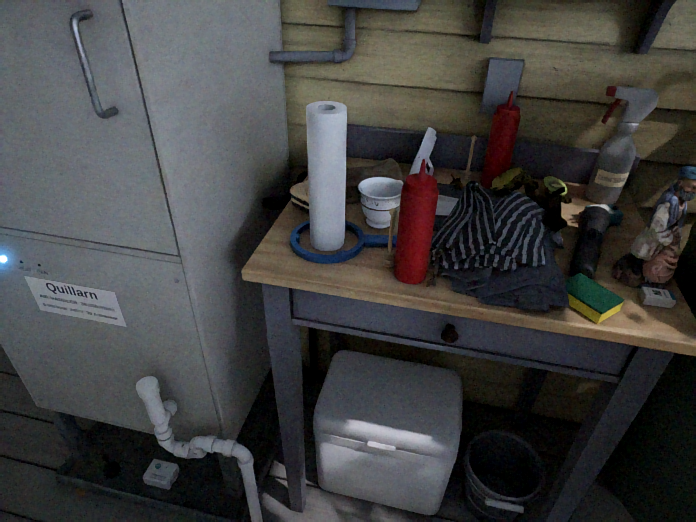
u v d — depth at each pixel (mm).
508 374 1523
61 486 1364
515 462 1347
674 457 836
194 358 952
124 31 593
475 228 800
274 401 1612
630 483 967
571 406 1543
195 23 716
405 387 1254
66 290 920
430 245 748
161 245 790
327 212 799
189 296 851
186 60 708
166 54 658
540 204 909
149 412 984
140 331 942
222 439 1109
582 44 962
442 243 784
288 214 949
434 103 1094
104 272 865
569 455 970
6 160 761
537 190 1056
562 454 1479
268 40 989
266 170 1089
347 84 1117
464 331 796
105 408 1150
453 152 1113
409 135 1114
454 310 741
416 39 1027
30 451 1451
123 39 599
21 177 775
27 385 1175
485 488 1191
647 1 896
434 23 994
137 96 641
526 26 960
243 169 965
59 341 1029
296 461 1163
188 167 759
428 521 1306
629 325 706
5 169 773
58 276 902
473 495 1270
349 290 767
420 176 683
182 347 940
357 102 1132
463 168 1130
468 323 784
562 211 981
